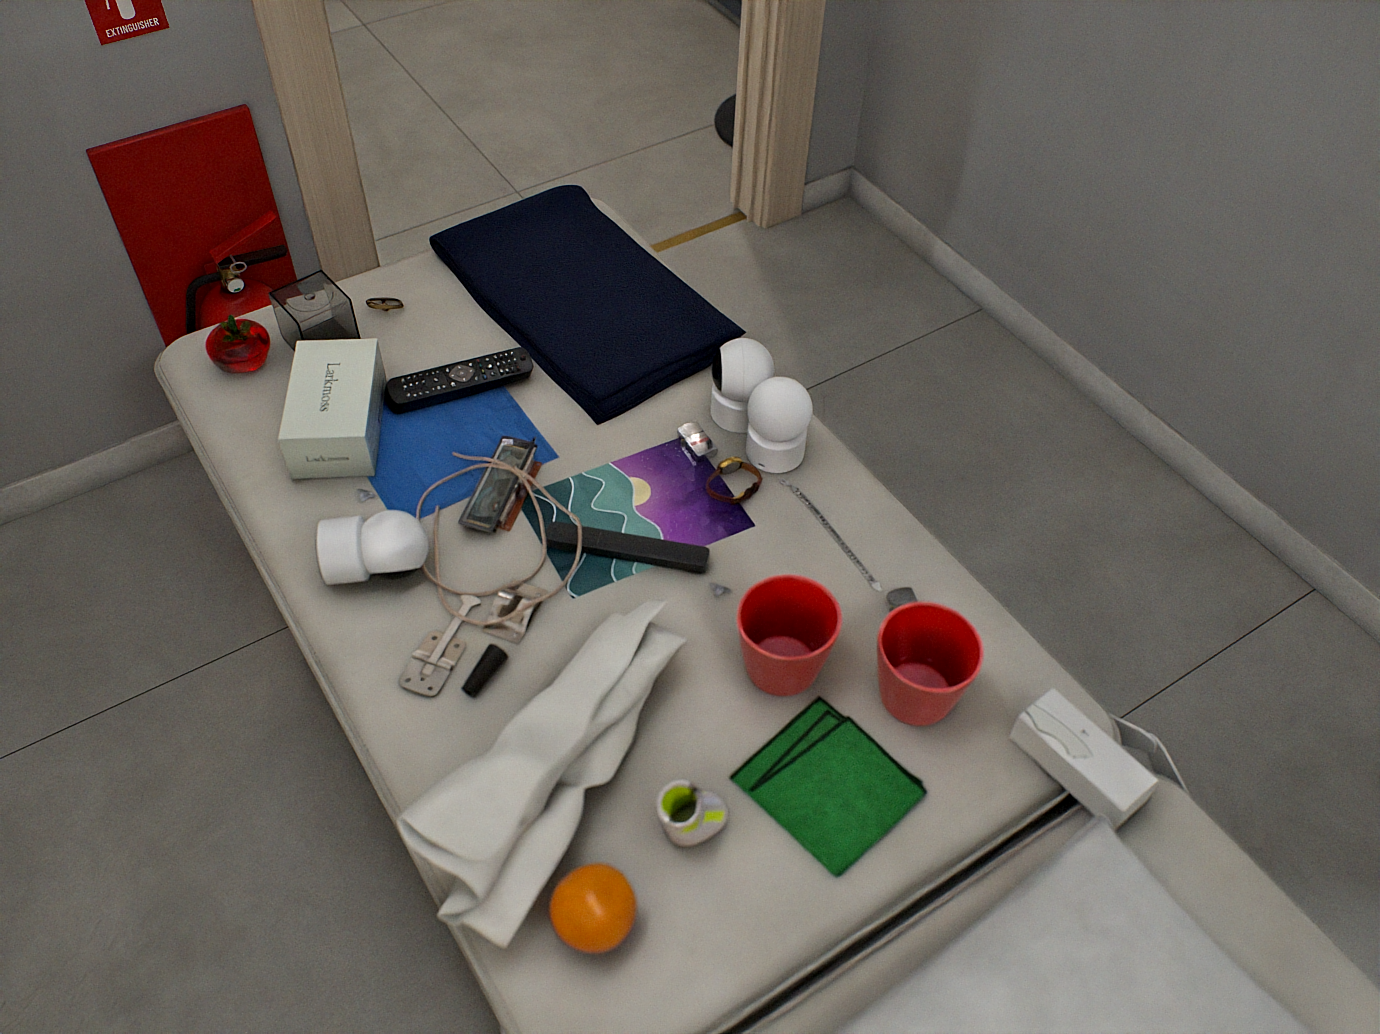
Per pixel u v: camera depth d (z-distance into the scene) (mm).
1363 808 1926
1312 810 1921
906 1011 1020
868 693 1298
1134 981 1035
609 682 1211
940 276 2740
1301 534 2181
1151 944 1061
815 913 1149
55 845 1815
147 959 1713
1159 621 2146
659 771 1231
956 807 1223
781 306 2656
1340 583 2147
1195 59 1972
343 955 1725
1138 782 1196
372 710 1274
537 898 1145
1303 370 2042
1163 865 1186
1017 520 2285
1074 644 2109
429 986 1702
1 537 2181
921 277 2736
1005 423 2449
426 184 2898
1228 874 1186
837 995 1104
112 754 1914
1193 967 1053
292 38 1894
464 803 1097
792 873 1169
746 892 1155
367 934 1746
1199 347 2211
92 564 2149
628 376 1566
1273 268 2010
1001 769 1251
